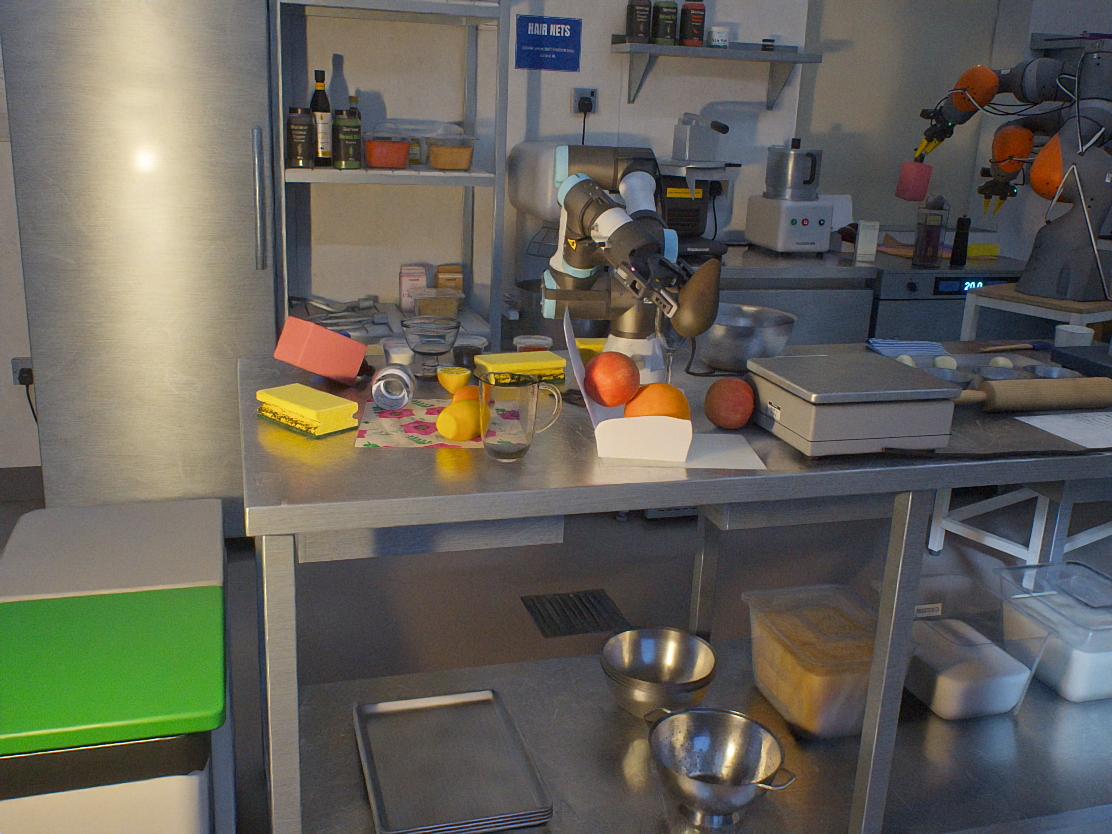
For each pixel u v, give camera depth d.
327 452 1.542
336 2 3.076
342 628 2.919
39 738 1.337
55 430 3.021
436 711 2.138
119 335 2.998
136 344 3.018
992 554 3.619
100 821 1.402
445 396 1.857
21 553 1.829
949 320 3.765
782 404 1.652
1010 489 4.268
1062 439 1.770
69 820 1.389
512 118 3.821
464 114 3.738
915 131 4.545
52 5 2.729
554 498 1.444
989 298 3.296
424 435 1.634
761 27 3.990
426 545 1.704
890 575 1.710
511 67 3.770
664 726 1.967
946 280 3.711
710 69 3.979
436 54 3.686
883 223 4.625
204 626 1.610
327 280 3.795
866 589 3.308
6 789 1.347
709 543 2.401
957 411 1.911
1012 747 2.148
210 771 1.725
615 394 1.565
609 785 1.970
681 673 2.269
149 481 3.135
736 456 1.605
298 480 1.426
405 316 3.662
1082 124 3.220
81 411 3.026
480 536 1.726
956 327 3.782
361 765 1.995
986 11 4.483
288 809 1.495
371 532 1.671
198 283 3.020
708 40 3.832
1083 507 4.104
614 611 3.102
